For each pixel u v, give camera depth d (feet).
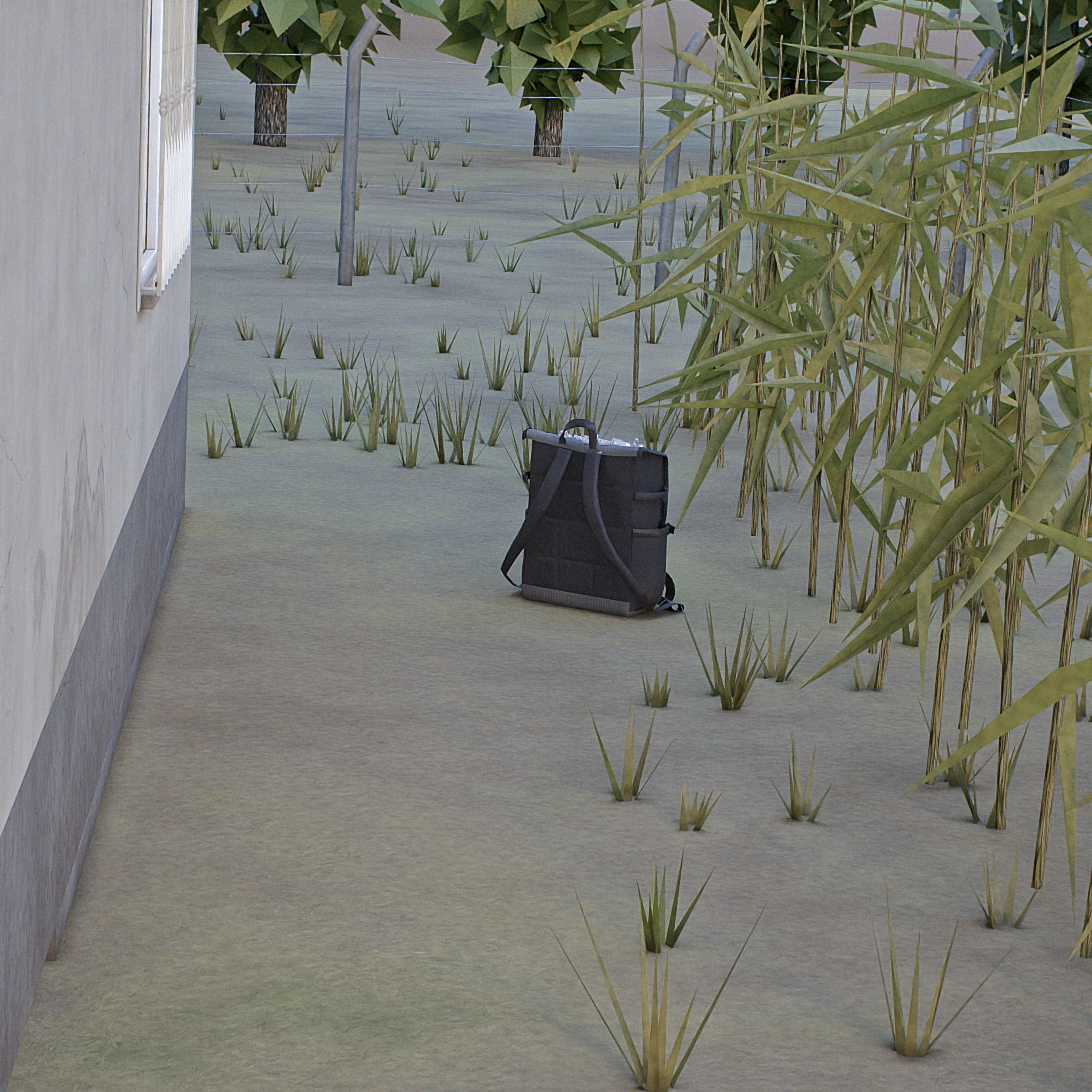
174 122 23.075
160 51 23.784
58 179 15.009
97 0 17.113
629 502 26.426
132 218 20.940
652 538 26.506
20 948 14.401
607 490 26.518
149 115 23.869
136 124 21.018
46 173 14.350
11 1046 14.115
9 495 13.135
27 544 14.046
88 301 17.228
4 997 13.695
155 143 23.933
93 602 18.463
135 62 20.672
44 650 15.148
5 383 12.802
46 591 15.145
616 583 26.619
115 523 20.266
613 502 26.503
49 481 15.098
